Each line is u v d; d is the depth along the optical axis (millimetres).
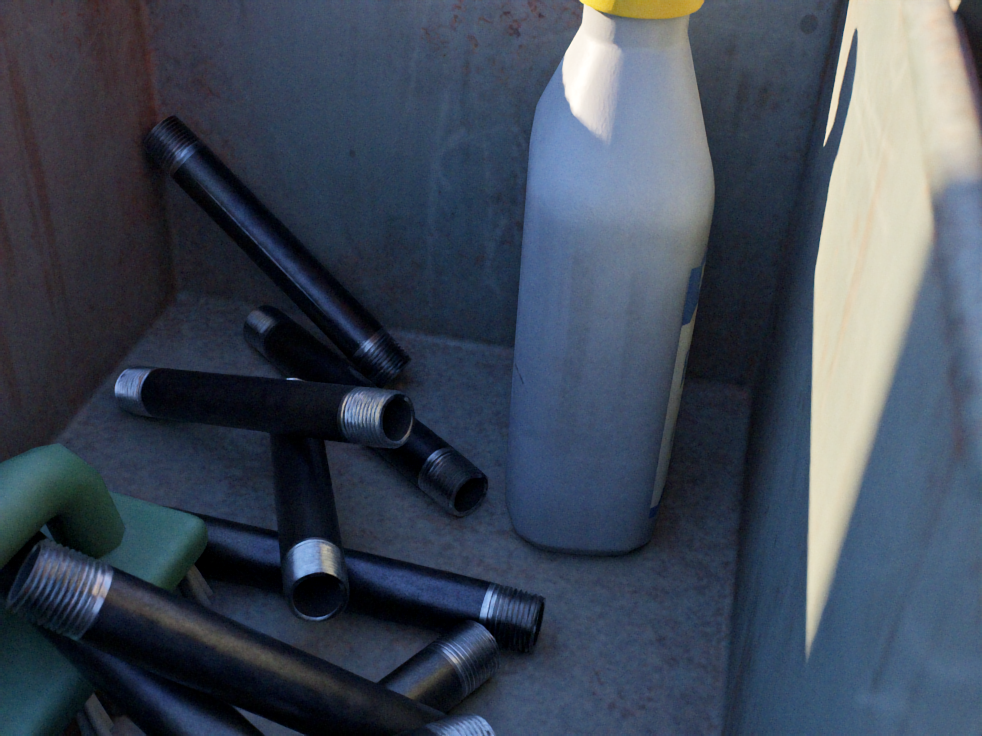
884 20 299
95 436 508
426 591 418
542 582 451
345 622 431
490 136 511
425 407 535
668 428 427
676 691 412
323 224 556
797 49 460
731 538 475
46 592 306
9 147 436
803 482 297
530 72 490
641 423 418
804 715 229
